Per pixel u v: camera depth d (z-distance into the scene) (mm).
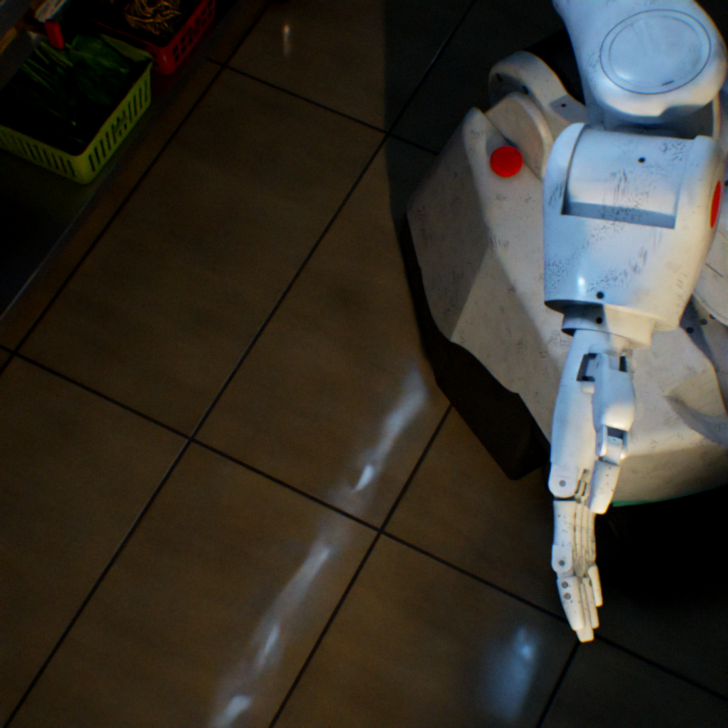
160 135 2276
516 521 1958
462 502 1973
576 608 813
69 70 1975
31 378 2075
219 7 2175
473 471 1994
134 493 1988
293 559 1938
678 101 843
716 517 1956
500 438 1892
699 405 1650
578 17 910
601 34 876
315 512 1970
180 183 2232
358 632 1889
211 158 2253
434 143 2259
